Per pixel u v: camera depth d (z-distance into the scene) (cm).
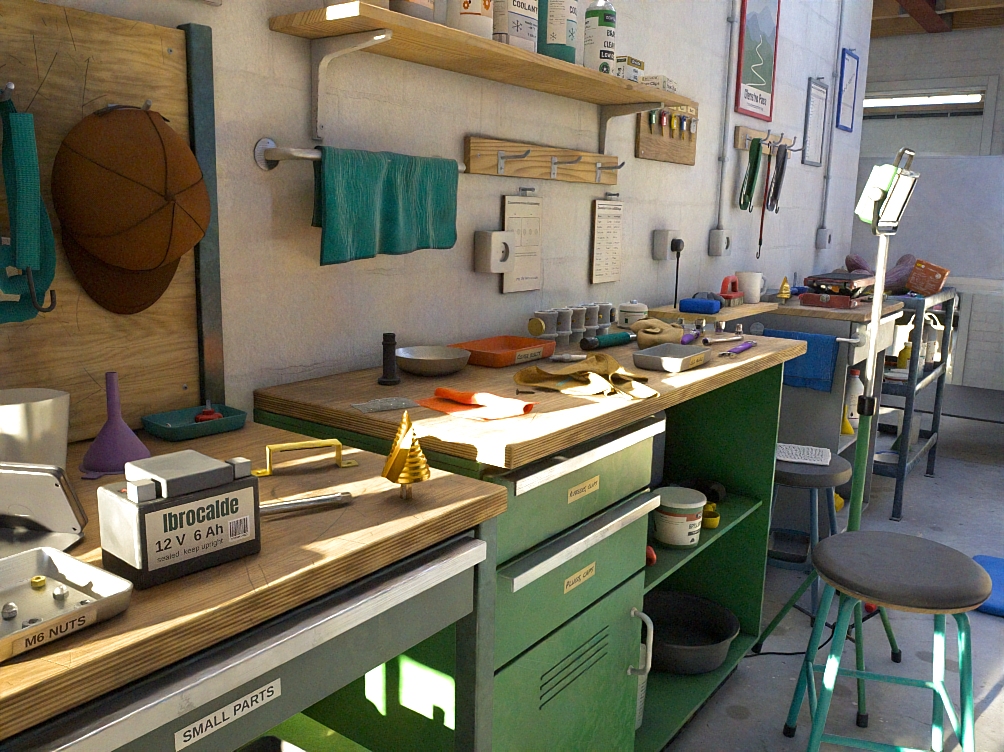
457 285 169.5
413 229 145.0
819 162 349.6
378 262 150.6
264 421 131.0
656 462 213.4
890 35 565.4
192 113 112.7
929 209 401.5
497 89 171.7
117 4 106.7
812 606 243.2
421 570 80.7
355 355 149.0
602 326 195.7
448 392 125.0
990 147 542.4
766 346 187.7
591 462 120.4
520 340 173.1
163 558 67.4
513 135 178.0
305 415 125.0
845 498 322.2
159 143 99.7
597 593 133.1
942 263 399.8
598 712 139.1
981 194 386.5
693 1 238.4
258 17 123.8
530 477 107.8
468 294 172.7
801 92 323.1
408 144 152.9
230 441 109.7
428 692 117.6
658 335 170.8
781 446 260.5
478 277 174.7
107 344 108.1
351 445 119.9
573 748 133.5
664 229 241.9
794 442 275.7
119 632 60.0
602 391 136.1
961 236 393.9
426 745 119.4
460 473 108.4
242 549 73.0
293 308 136.4
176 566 68.4
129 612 63.0
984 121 541.9
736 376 162.3
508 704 115.7
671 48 231.1
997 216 384.1
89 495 88.1
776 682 213.9
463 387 136.8
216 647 65.1
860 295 289.9
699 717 198.2
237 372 129.1
